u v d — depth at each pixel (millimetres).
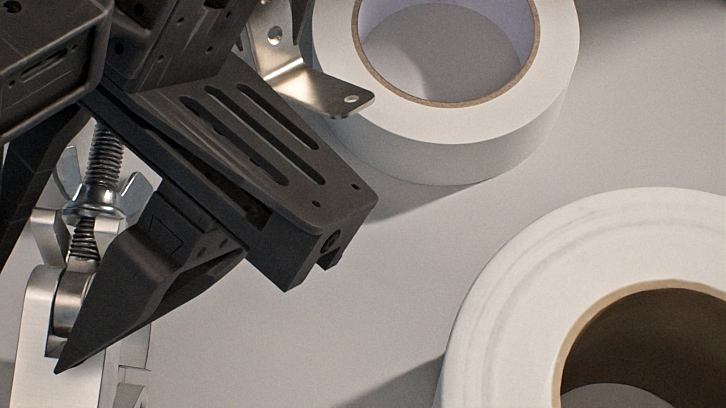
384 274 534
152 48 329
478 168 541
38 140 408
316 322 525
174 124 335
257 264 348
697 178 557
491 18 589
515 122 523
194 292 397
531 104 527
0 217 414
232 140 350
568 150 562
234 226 349
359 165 557
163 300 396
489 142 522
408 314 527
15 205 412
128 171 554
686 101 574
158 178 552
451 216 547
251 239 347
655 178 556
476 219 546
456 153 526
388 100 527
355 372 516
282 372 515
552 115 544
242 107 365
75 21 274
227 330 522
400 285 532
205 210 353
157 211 357
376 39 585
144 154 357
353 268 535
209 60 361
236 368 515
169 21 326
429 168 539
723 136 566
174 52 340
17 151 411
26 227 541
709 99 574
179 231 355
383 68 579
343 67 534
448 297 530
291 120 376
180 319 524
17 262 534
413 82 576
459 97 573
